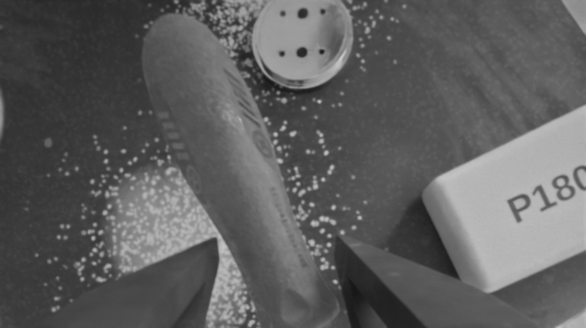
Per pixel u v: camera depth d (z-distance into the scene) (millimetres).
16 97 262
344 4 240
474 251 213
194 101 118
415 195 239
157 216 255
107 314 84
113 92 255
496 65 233
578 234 207
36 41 259
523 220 209
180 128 122
